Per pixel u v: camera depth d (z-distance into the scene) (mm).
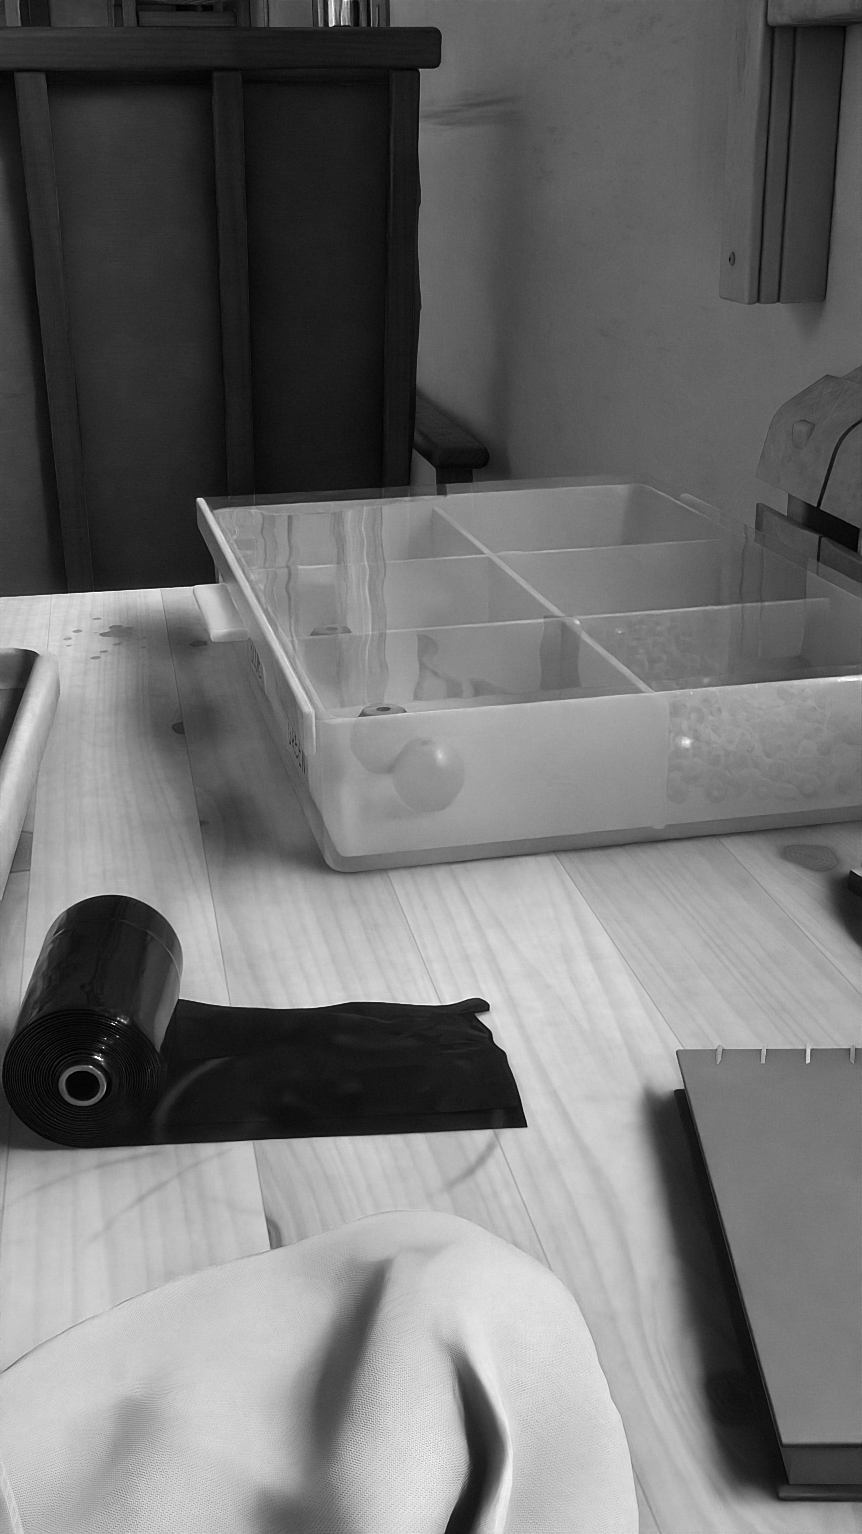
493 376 1898
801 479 779
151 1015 314
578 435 1573
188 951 391
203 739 530
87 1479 227
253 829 460
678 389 1289
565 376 1602
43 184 1604
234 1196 299
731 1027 354
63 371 1708
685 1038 350
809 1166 288
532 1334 232
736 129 999
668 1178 303
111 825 464
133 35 1547
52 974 319
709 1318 267
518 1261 244
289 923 404
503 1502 204
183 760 512
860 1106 306
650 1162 308
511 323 1796
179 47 1559
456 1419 216
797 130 977
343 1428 215
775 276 1004
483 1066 339
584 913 407
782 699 521
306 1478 213
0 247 1657
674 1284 275
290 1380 237
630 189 1367
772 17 941
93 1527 216
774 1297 256
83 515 1800
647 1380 254
